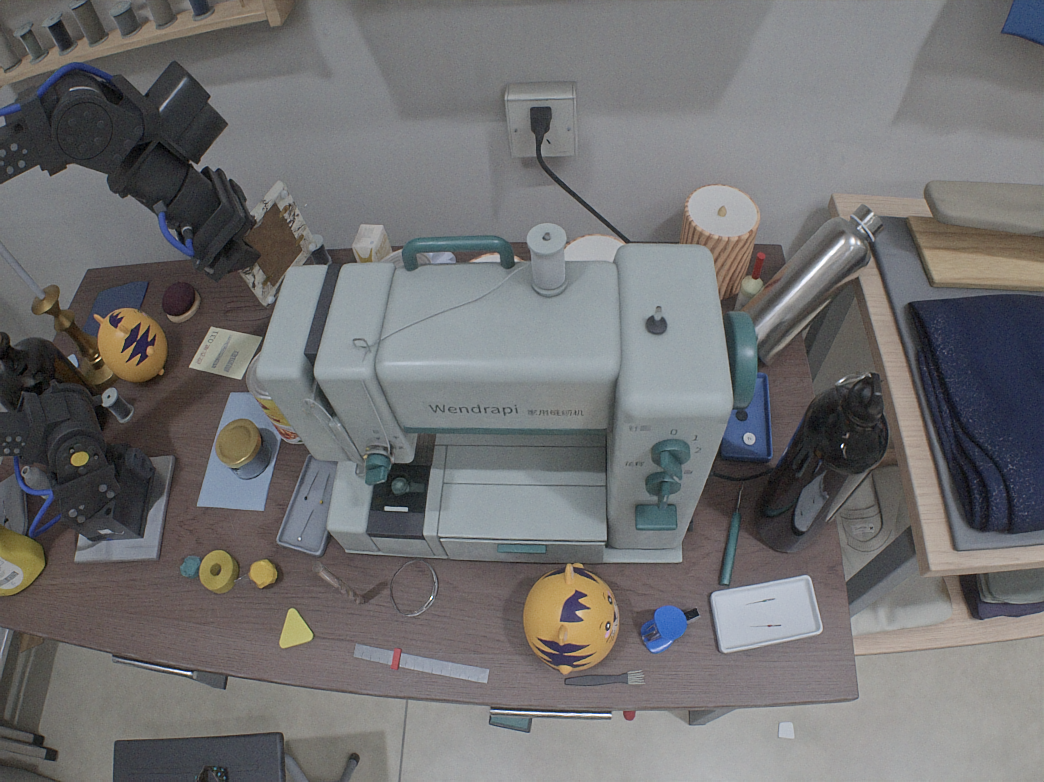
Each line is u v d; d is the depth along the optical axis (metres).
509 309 0.482
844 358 1.152
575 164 0.834
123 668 1.359
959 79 0.659
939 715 1.187
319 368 0.468
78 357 0.891
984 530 0.538
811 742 1.198
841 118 0.734
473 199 0.894
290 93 0.748
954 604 1.141
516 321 0.475
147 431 0.810
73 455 0.598
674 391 0.436
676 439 0.463
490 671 0.632
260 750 0.850
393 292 0.501
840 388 0.522
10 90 0.707
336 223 0.939
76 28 0.644
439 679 0.631
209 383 0.843
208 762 0.840
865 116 0.726
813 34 0.646
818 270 0.705
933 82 0.669
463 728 1.275
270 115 0.775
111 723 1.289
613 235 0.939
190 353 0.873
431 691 0.625
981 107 0.684
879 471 1.283
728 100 0.733
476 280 0.499
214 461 0.775
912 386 0.649
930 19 0.604
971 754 1.133
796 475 0.554
